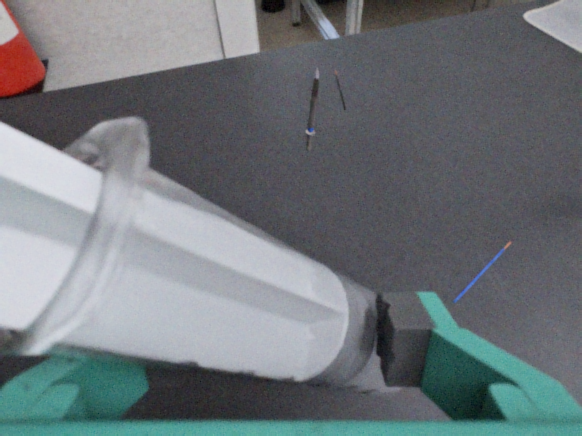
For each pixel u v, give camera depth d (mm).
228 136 373
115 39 724
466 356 78
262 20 2009
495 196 312
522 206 304
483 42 455
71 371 72
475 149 346
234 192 328
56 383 69
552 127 359
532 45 446
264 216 310
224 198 324
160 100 415
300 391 228
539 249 280
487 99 389
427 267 275
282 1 2050
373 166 339
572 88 394
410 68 430
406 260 279
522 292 260
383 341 99
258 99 408
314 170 340
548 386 69
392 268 276
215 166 349
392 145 354
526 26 473
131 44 739
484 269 270
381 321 98
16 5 642
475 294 261
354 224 301
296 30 1927
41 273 54
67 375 71
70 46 712
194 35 759
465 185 321
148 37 738
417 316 89
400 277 271
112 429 52
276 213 312
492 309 254
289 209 314
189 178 341
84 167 64
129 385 86
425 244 287
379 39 471
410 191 319
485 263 275
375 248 287
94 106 414
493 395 67
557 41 449
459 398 82
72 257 58
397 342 87
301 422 54
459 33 471
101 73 764
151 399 229
